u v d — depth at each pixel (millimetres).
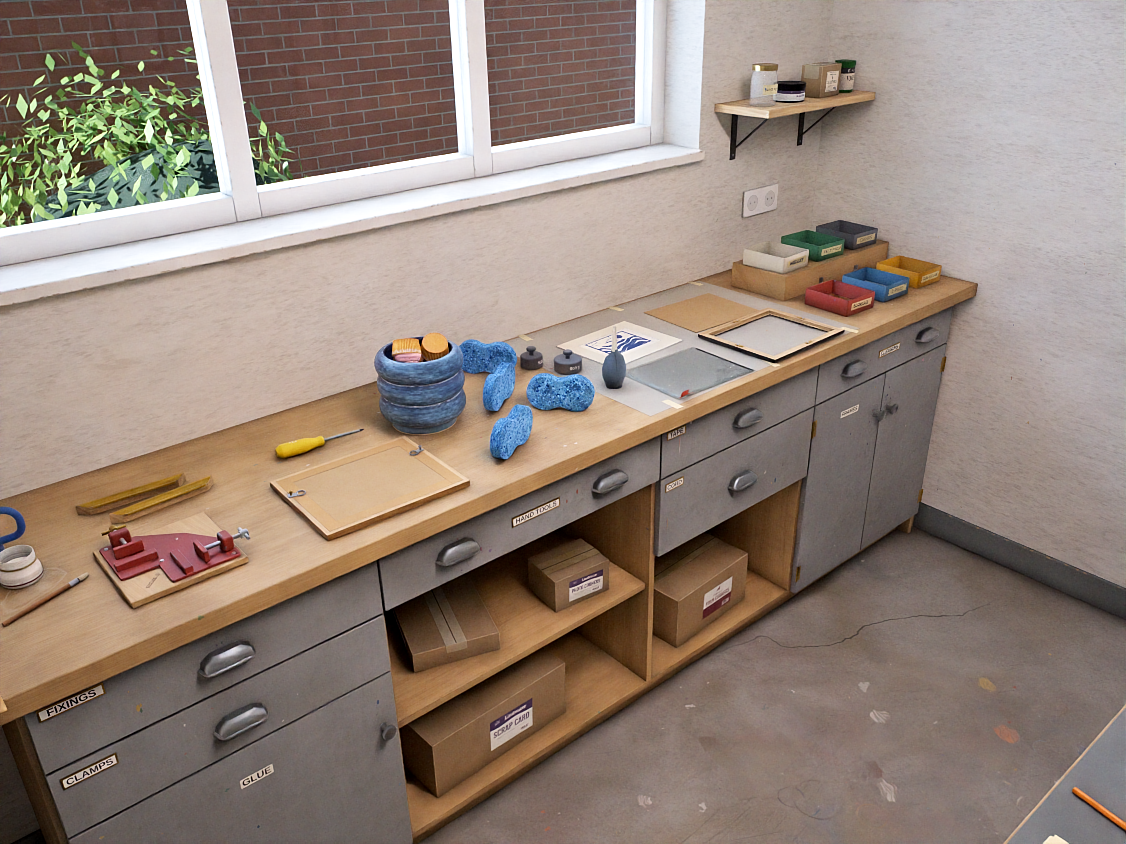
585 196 2547
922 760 2361
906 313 2648
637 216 2702
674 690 2602
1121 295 2577
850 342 2496
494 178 2457
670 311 2692
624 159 2651
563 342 2499
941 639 2772
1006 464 2987
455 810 2146
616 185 2608
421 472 1857
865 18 2893
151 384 1941
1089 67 2467
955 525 3183
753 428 2394
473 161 2447
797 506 2710
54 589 1553
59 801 1468
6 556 1576
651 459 2162
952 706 2527
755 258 2797
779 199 3106
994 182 2746
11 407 1781
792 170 3100
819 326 2544
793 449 2555
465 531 1850
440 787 2152
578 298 2656
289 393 2157
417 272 2276
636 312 2697
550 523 2006
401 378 1949
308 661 1700
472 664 2101
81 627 1463
